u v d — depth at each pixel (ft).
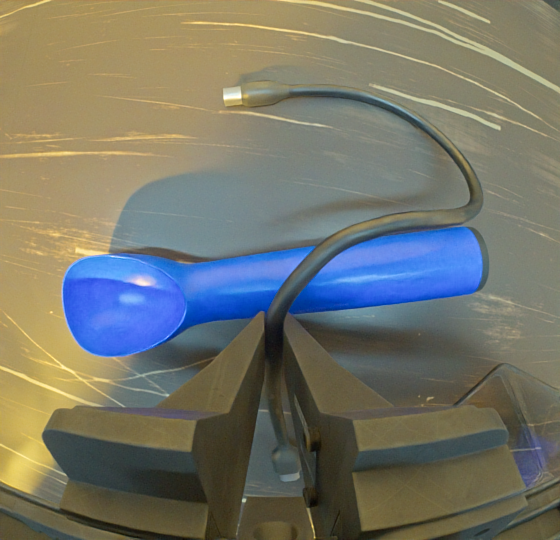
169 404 0.233
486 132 0.538
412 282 0.458
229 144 0.530
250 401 0.307
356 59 0.520
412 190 0.545
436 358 0.575
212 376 0.272
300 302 0.465
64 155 0.521
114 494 0.166
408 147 0.538
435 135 0.502
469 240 0.462
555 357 0.588
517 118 0.536
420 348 0.572
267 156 0.534
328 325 0.562
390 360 0.572
